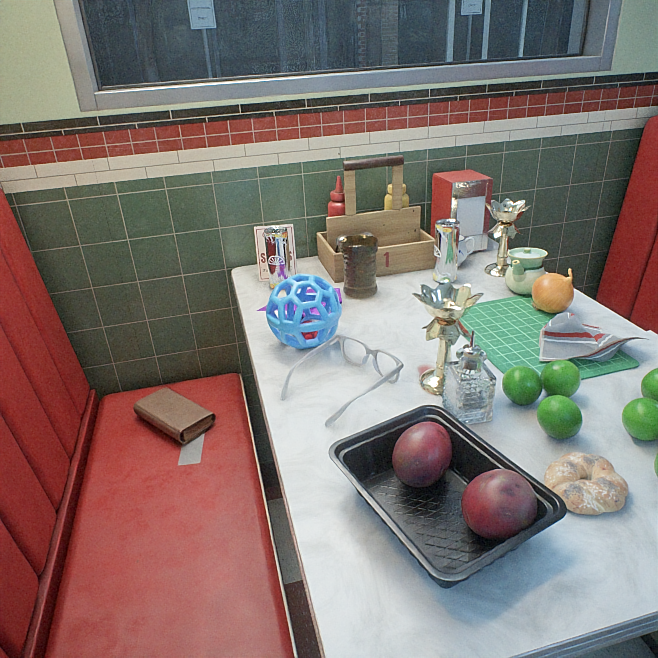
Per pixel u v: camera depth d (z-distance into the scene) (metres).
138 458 1.175
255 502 1.044
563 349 0.911
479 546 0.575
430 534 0.593
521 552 0.566
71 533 1.012
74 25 1.062
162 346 1.409
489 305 1.079
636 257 1.493
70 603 0.869
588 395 0.802
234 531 0.983
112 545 0.969
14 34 1.040
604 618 0.497
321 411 0.804
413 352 0.940
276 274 1.191
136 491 1.086
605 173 1.499
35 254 1.230
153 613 0.846
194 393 1.387
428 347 0.953
